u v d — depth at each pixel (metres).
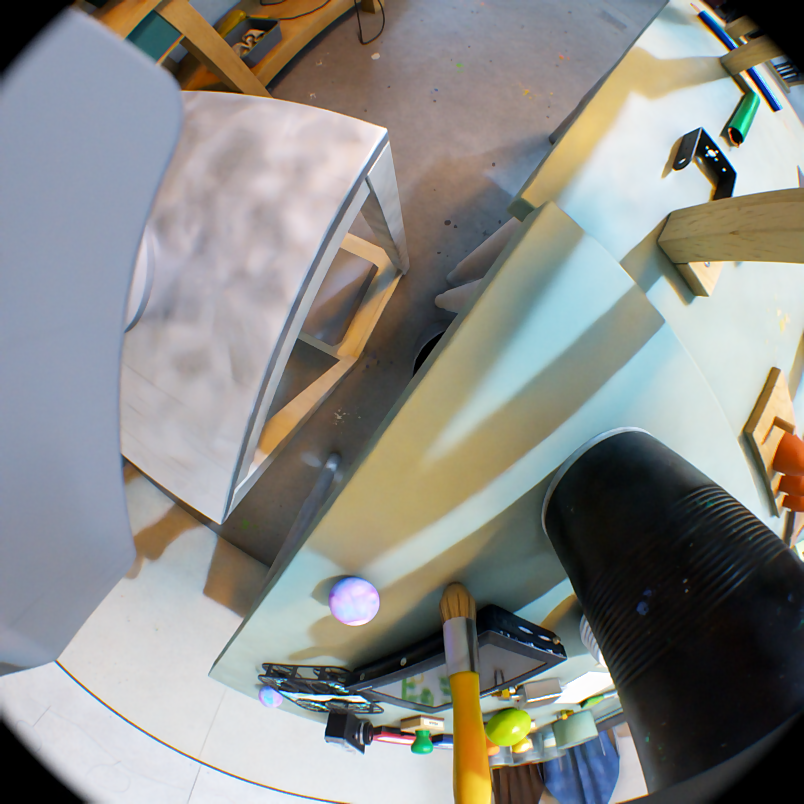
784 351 0.172
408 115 0.782
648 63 0.104
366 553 0.196
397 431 0.168
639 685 0.055
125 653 0.549
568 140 0.150
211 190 0.163
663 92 0.115
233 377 0.202
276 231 0.173
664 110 0.123
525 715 0.272
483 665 0.196
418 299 0.976
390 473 0.176
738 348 0.180
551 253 0.137
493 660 0.193
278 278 0.182
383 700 0.228
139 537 0.997
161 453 0.227
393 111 0.778
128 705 0.381
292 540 0.682
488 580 0.201
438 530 0.187
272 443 0.350
